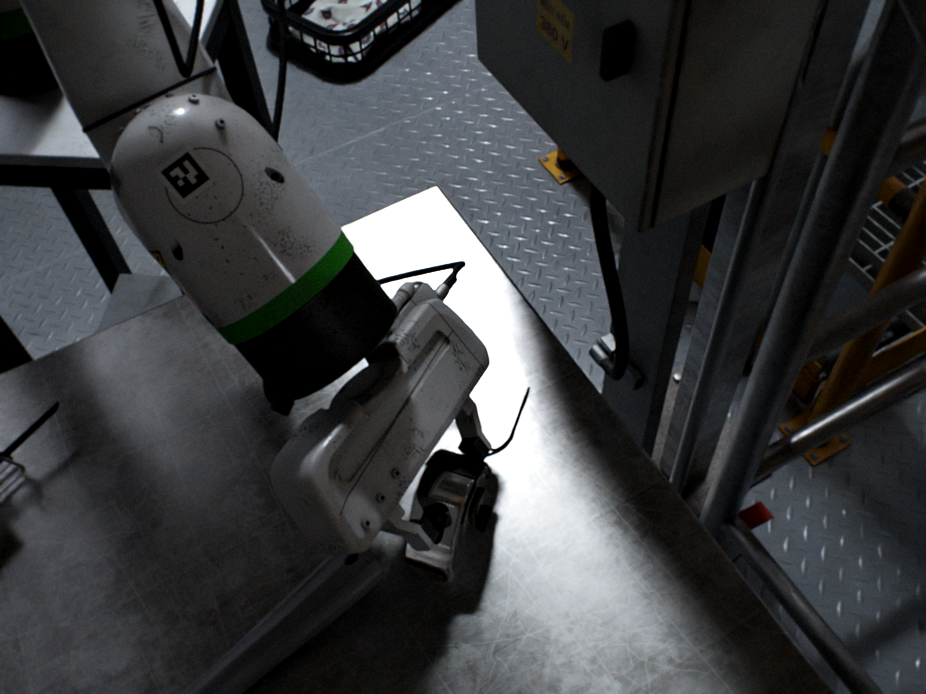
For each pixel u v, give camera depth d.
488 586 0.695
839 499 1.586
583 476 0.743
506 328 0.831
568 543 0.712
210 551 0.721
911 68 0.681
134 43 0.634
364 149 2.132
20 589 0.711
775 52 0.670
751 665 0.654
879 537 1.544
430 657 0.667
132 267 1.958
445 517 0.670
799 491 1.597
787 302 0.920
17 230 2.034
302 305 0.572
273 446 0.772
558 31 0.724
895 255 1.254
